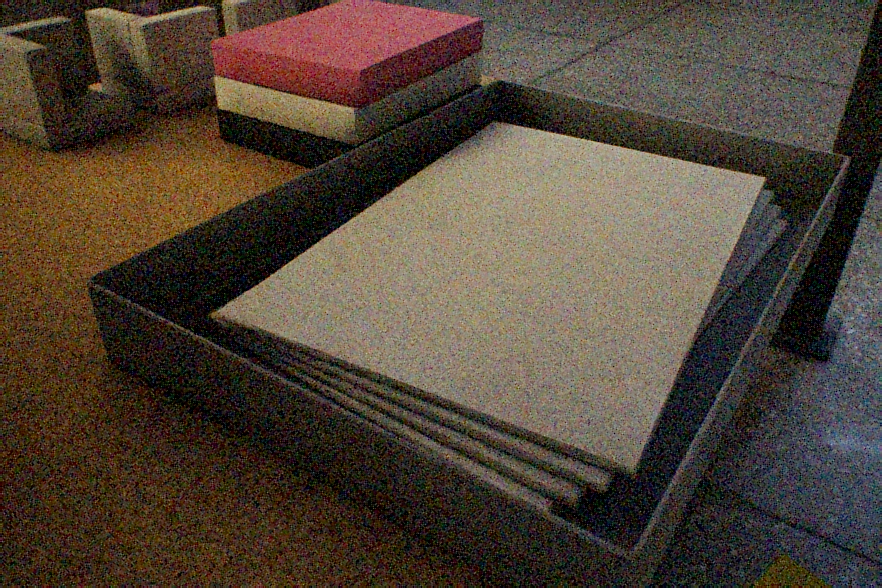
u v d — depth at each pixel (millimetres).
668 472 344
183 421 369
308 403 316
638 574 261
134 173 609
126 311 371
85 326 433
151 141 666
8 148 645
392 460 300
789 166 575
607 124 642
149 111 725
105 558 302
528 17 1936
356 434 306
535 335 391
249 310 403
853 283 876
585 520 320
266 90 615
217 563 302
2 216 542
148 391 387
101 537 311
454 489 286
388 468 304
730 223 503
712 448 344
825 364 745
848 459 636
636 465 316
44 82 616
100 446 354
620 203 524
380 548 310
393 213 502
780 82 1524
